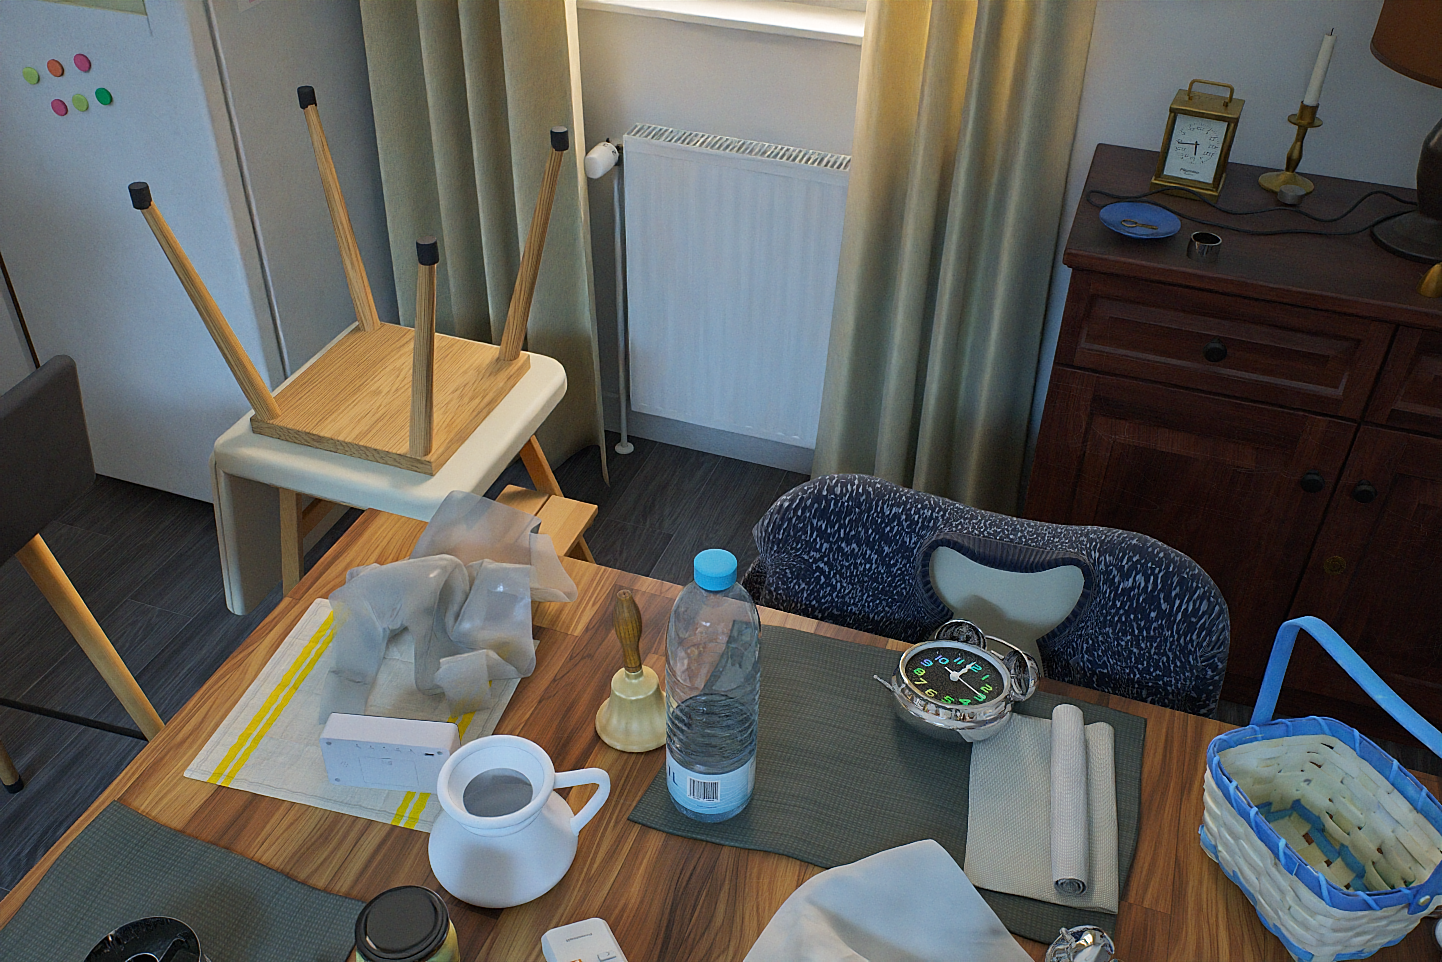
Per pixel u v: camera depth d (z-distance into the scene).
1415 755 2.230
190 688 2.298
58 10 2.039
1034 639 1.424
